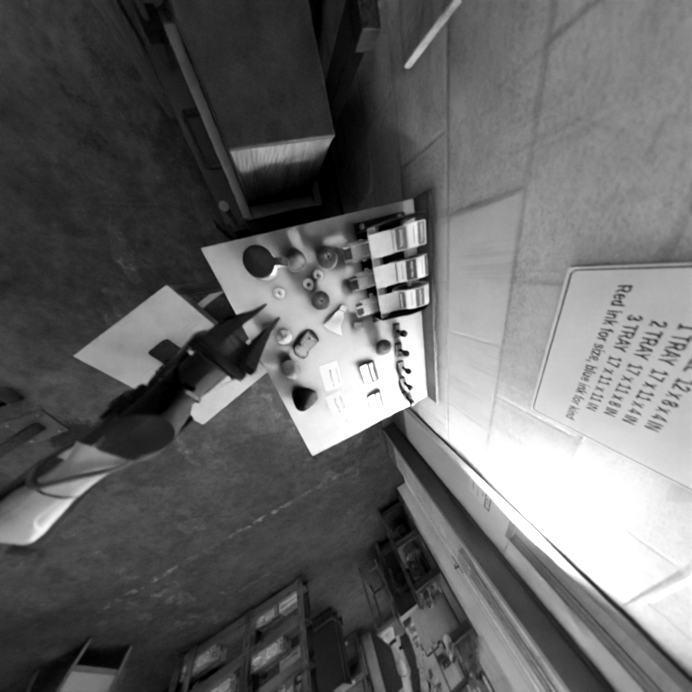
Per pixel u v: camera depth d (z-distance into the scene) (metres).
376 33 0.388
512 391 0.588
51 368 1.111
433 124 0.512
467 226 0.528
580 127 0.308
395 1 0.486
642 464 0.383
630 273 0.314
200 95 0.582
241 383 0.704
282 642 2.429
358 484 2.615
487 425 0.736
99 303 1.087
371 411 0.919
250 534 2.203
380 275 0.595
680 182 0.254
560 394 0.470
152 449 0.202
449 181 0.528
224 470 1.774
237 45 0.363
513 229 0.436
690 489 0.339
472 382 0.725
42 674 1.857
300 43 0.390
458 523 1.438
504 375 0.593
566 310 0.403
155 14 0.508
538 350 0.481
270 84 0.395
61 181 0.896
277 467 1.990
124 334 0.536
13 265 0.933
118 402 0.239
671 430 0.334
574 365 0.424
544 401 0.510
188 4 0.329
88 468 0.244
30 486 0.225
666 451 0.348
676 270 0.277
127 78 0.862
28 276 0.961
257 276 0.341
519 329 0.504
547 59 0.312
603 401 0.402
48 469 0.302
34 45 0.761
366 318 0.728
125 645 2.118
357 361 0.785
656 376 0.328
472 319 0.623
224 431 1.636
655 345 0.317
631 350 0.342
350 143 0.871
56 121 0.837
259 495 2.039
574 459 0.498
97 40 0.805
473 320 0.621
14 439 1.059
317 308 0.593
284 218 0.874
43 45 0.767
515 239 0.440
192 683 2.502
